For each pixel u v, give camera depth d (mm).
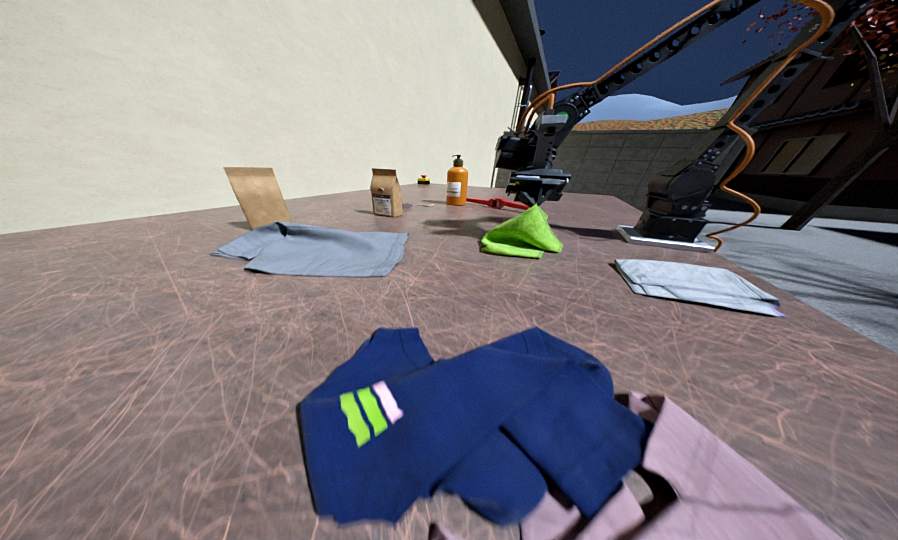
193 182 774
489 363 178
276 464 131
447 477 113
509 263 406
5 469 125
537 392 165
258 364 193
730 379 194
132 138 642
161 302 268
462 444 127
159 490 119
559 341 228
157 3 614
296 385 176
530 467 126
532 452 129
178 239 464
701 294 305
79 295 276
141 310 253
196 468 128
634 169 3206
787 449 146
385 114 1433
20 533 104
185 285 304
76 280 307
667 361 210
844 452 146
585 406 163
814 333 254
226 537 105
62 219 585
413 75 1550
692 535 104
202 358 197
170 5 633
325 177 1199
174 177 733
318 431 135
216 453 135
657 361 210
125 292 285
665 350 223
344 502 111
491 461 121
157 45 633
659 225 512
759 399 178
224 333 225
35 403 158
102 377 177
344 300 284
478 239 527
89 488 119
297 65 940
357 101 1233
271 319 246
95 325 229
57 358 192
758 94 393
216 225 563
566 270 387
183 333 223
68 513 111
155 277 321
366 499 111
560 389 173
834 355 224
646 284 333
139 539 104
